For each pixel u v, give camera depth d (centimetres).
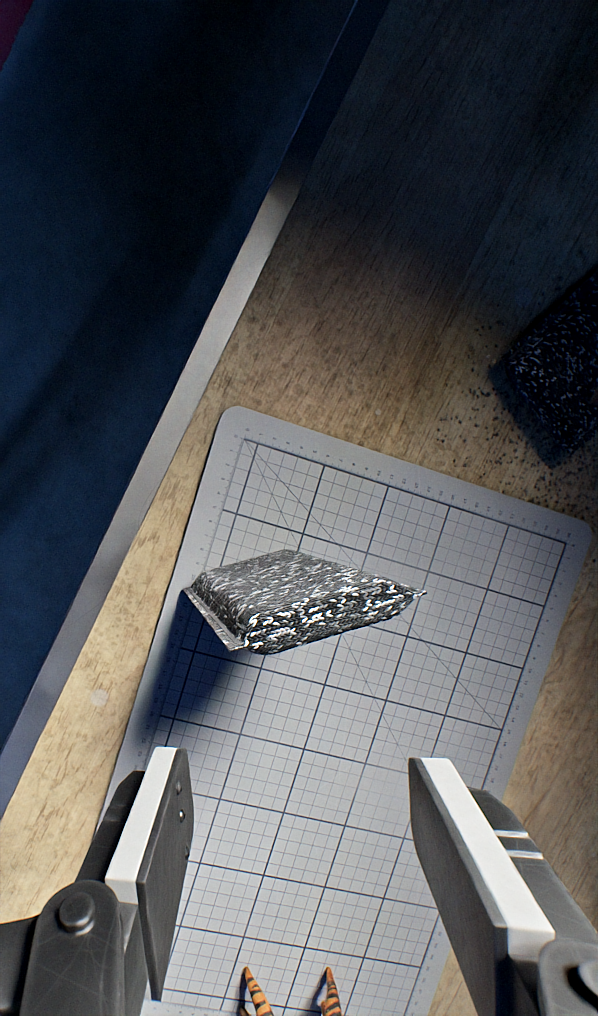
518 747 34.8
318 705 32.7
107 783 31.9
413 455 32.4
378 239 30.9
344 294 30.9
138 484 30.4
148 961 7.2
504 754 34.8
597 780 36.4
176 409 30.2
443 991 36.5
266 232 29.9
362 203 30.5
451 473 32.9
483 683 34.0
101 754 31.7
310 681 32.5
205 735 31.9
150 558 30.9
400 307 31.4
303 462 31.1
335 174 30.2
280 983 34.2
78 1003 5.4
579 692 35.6
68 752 31.4
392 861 34.4
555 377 30.9
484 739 34.4
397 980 35.4
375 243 30.9
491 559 33.3
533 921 5.8
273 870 33.4
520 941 5.8
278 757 32.7
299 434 30.9
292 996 34.4
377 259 31.0
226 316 30.1
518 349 31.4
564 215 32.2
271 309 30.4
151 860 7.4
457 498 32.6
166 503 30.7
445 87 30.5
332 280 30.7
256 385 30.7
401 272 31.2
